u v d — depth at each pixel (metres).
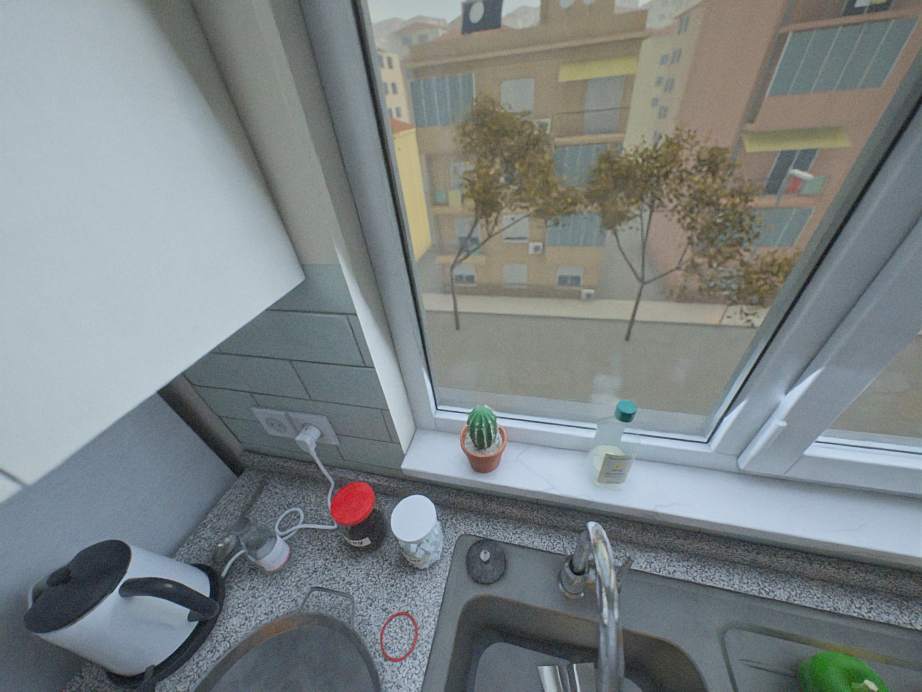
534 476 0.620
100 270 0.240
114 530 0.644
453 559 0.652
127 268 0.255
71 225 0.224
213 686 0.536
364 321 0.488
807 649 0.516
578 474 0.616
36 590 0.484
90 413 0.241
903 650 0.501
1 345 0.199
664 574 0.606
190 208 0.296
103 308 0.243
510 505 0.681
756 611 0.552
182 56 0.281
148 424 0.687
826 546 0.505
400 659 0.543
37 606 0.454
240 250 0.348
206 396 0.724
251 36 0.291
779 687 0.487
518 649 0.673
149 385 0.276
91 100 0.228
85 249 0.231
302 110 0.339
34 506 0.538
